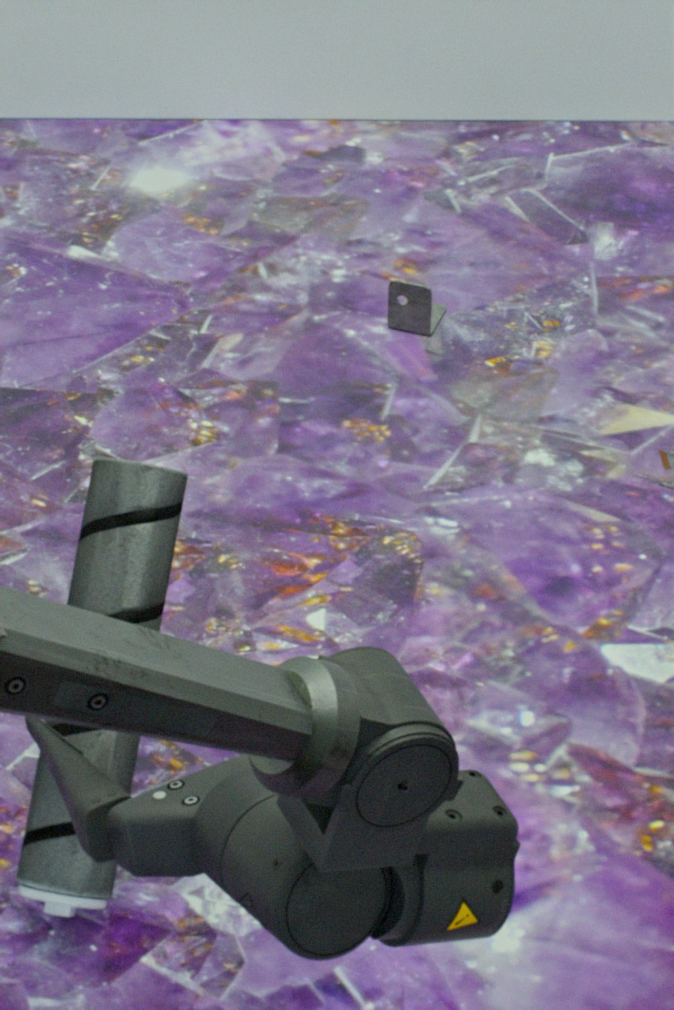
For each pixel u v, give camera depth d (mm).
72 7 1878
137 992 1252
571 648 1458
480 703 1420
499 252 1791
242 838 1093
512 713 1414
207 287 1752
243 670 1000
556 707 1418
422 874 1082
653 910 1298
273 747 996
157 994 1252
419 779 1034
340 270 1771
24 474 1583
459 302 1740
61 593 1493
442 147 1906
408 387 1660
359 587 1499
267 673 1011
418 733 1021
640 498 1569
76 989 1254
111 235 1804
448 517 1553
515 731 1403
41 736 1238
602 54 1904
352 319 1723
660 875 1318
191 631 1467
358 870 1074
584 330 1714
